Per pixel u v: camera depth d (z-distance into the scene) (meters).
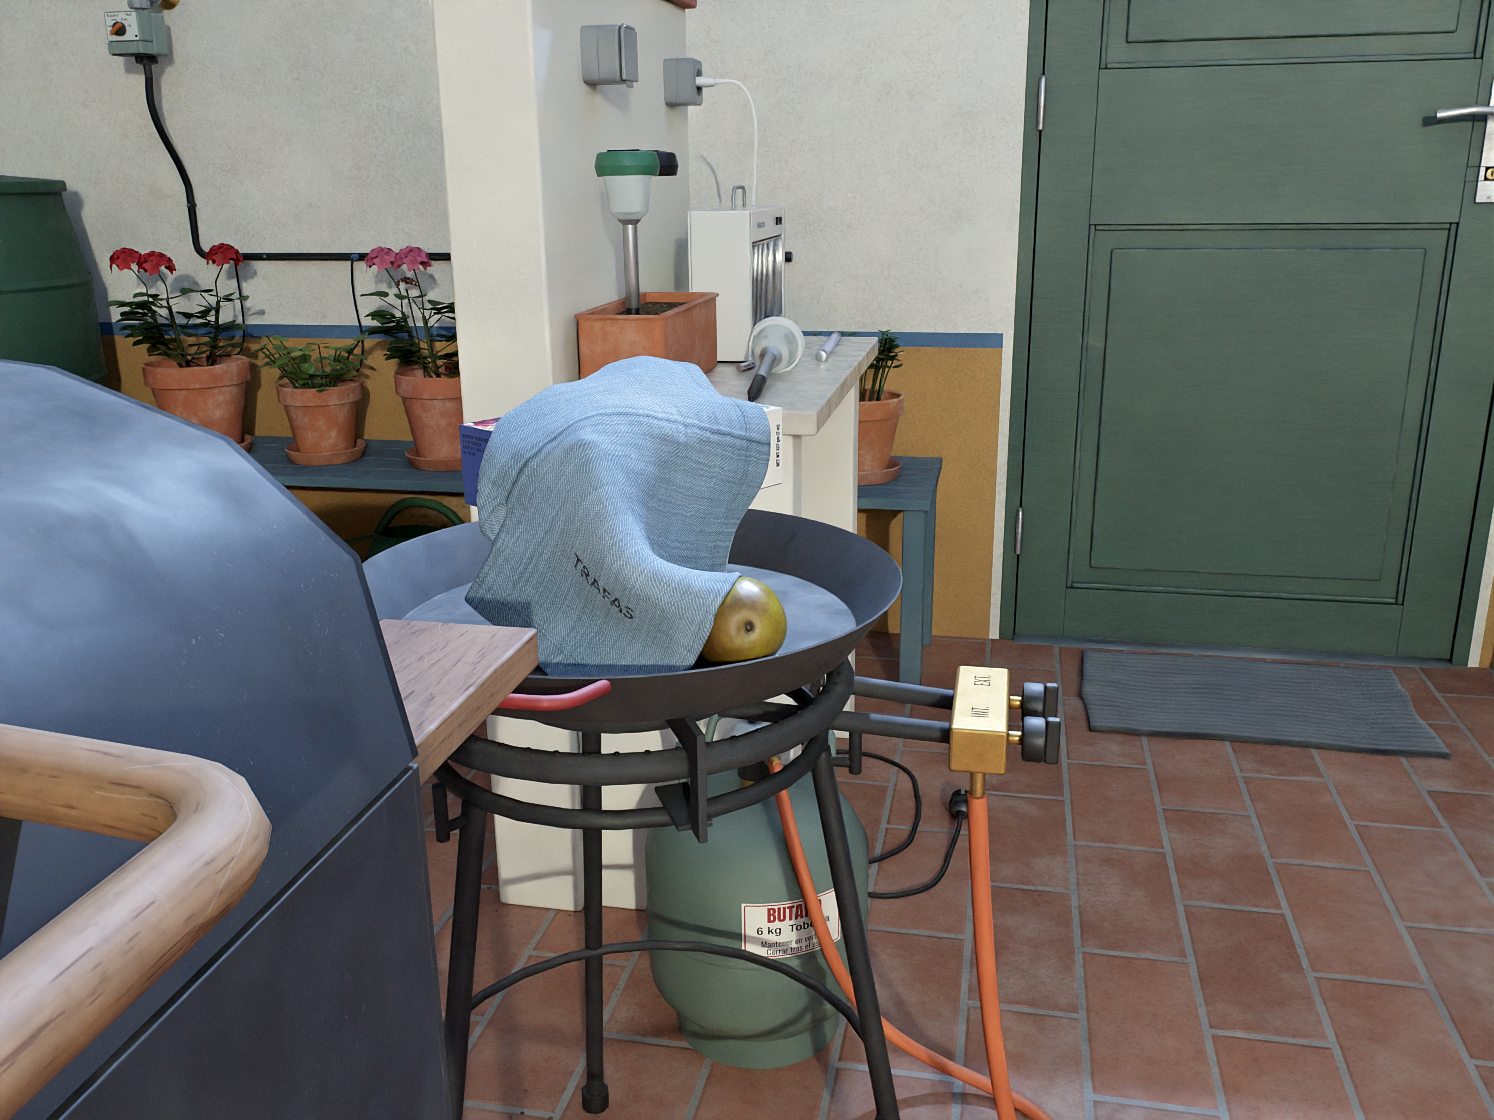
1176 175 2.419
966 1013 1.536
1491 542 2.488
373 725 0.390
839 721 0.928
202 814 0.227
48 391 0.380
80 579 0.308
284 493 0.392
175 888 0.209
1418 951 1.645
